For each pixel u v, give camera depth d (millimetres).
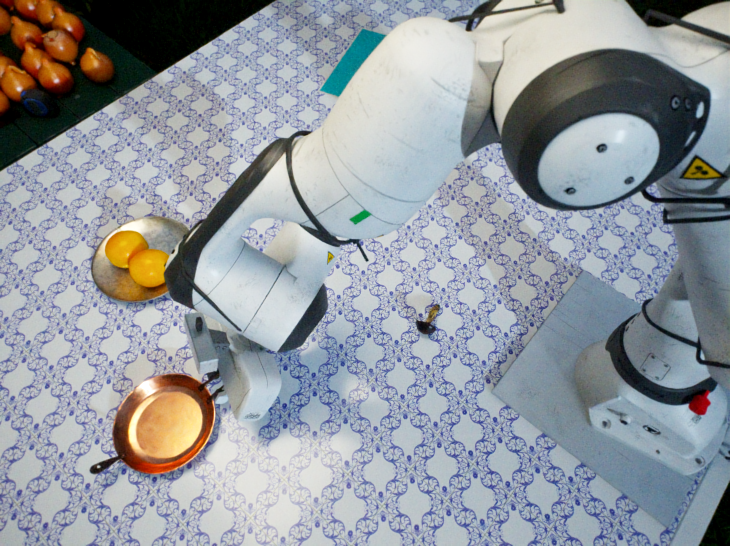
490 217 984
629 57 290
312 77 1174
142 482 745
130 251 871
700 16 349
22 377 821
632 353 675
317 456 764
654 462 756
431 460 763
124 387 814
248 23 1267
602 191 317
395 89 350
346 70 1185
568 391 807
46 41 1377
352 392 812
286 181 435
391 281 913
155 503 732
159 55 2342
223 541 709
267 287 565
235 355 732
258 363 707
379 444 774
